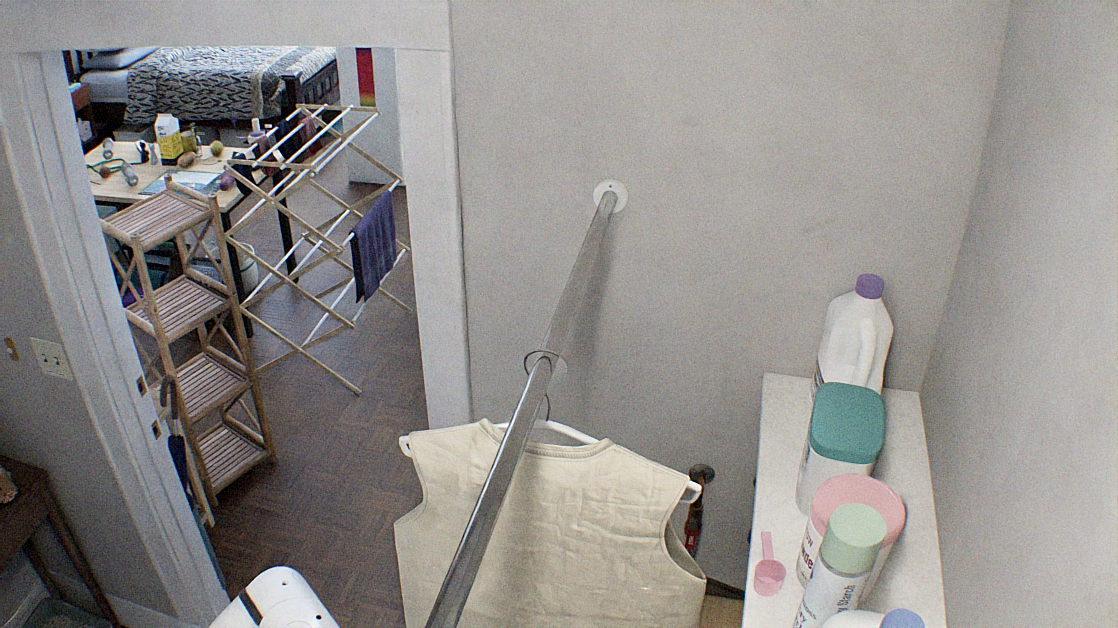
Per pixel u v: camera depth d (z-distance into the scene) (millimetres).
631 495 1063
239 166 3363
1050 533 746
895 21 1107
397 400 3773
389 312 4336
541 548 1149
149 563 2410
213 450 3392
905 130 1189
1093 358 712
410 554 1238
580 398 1605
